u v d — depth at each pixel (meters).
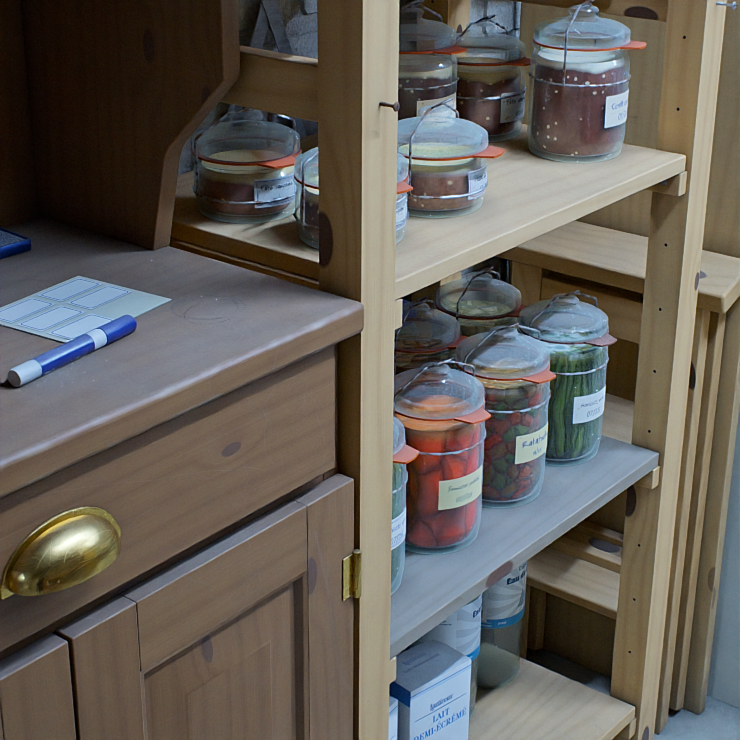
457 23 1.757
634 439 1.756
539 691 1.901
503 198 1.449
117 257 1.284
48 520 0.992
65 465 0.977
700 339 1.836
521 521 1.585
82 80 1.290
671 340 1.683
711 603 2.033
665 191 1.612
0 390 1.031
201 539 1.122
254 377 1.105
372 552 1.304
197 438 1.090
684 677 2.082
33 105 1.341
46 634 1.043
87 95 1.292
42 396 1.023
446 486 1.486
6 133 1.331
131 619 1.079
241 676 1.203
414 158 1.366
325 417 1.206
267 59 1.198
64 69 1.300
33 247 1.307
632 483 1.699
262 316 1.161
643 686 1.863
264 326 1.142
